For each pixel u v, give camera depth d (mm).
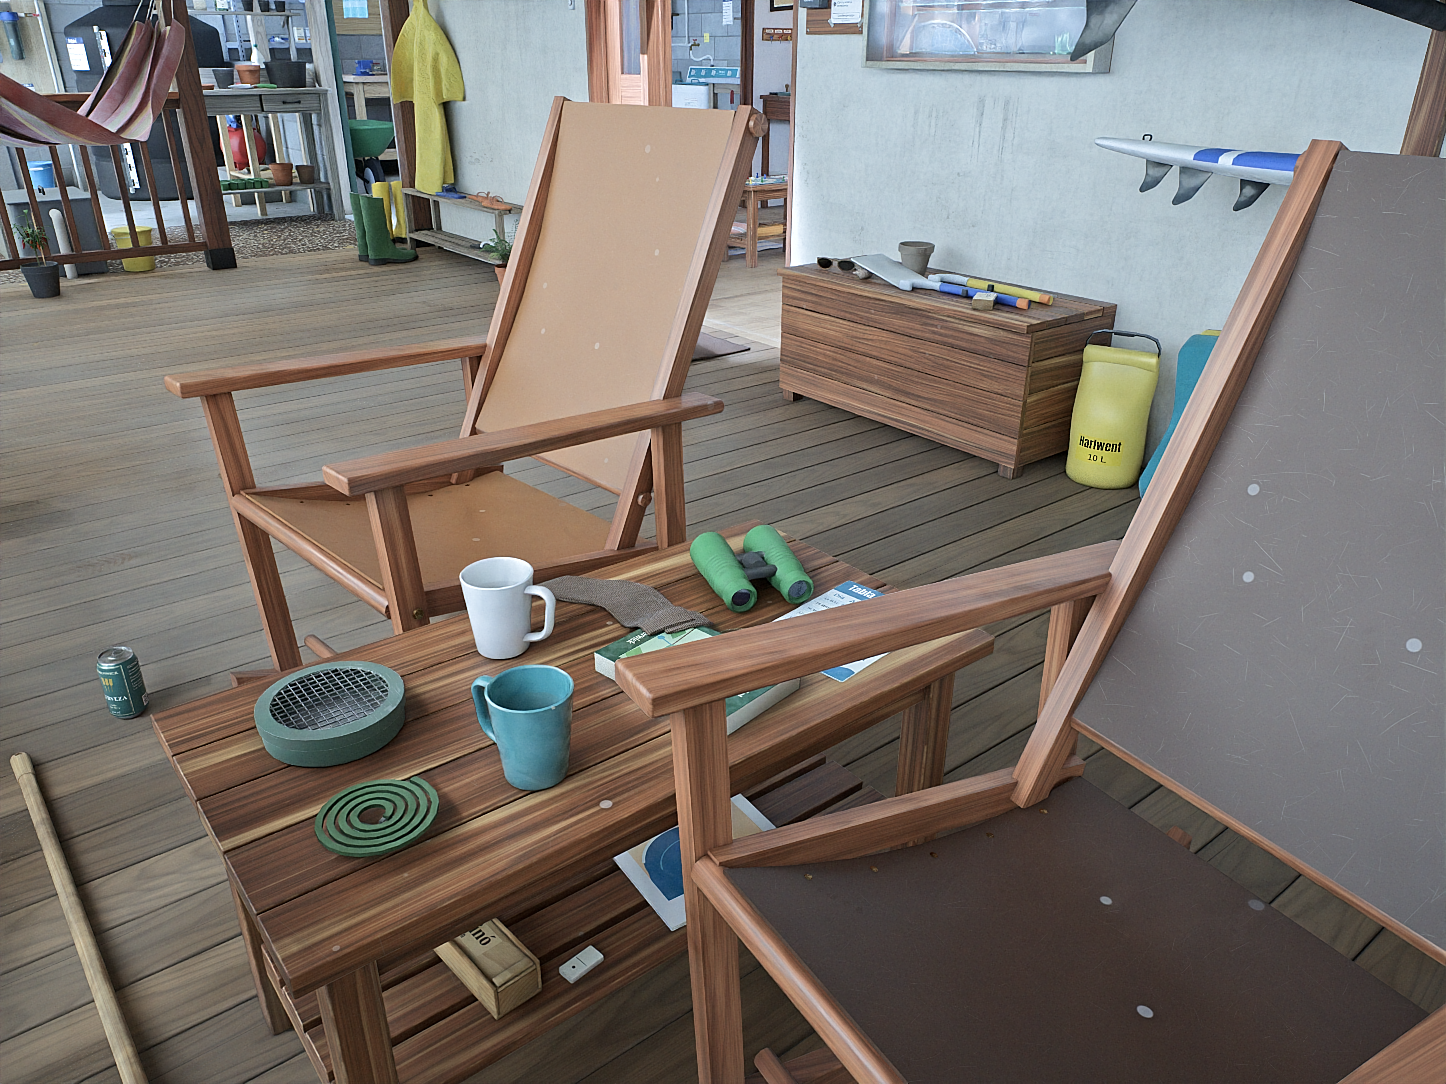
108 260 6045
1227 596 1024
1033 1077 786
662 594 1399
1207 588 1040
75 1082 1247
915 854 1050
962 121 3263
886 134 3511
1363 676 917
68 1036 1303
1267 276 1024
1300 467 996
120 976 1387
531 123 5255
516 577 1271
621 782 1040
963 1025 822
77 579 2422
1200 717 1012
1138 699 1063
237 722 1131
